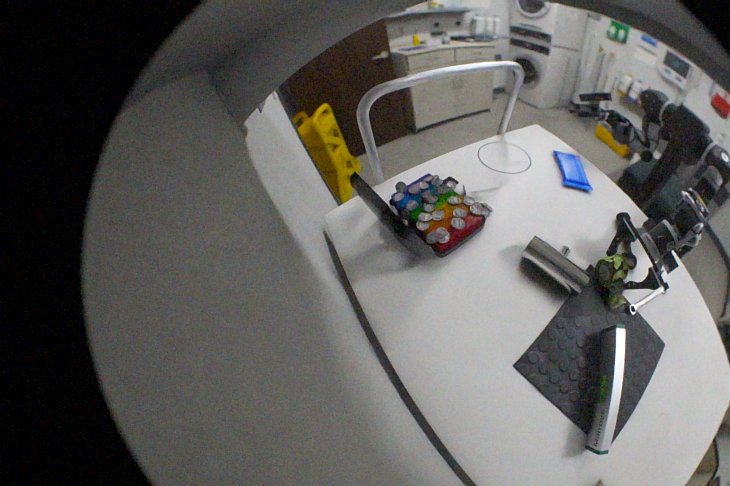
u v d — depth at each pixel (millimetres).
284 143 472
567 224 452
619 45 1084
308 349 176
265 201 228
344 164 1594
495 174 526
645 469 194
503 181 514
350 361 255
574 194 490
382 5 152
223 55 77
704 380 240
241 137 192
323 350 204
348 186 1728
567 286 359
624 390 290
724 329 842
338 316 313
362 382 247
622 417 267
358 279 426
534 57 1754
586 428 274
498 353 353
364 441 155
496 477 257
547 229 449
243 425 60
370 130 373
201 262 84
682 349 295
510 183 510
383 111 1739
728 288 1084
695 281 1208
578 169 502
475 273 416
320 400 143
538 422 295
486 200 489
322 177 1112
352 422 162
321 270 351
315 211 539
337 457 109
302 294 229
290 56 158
